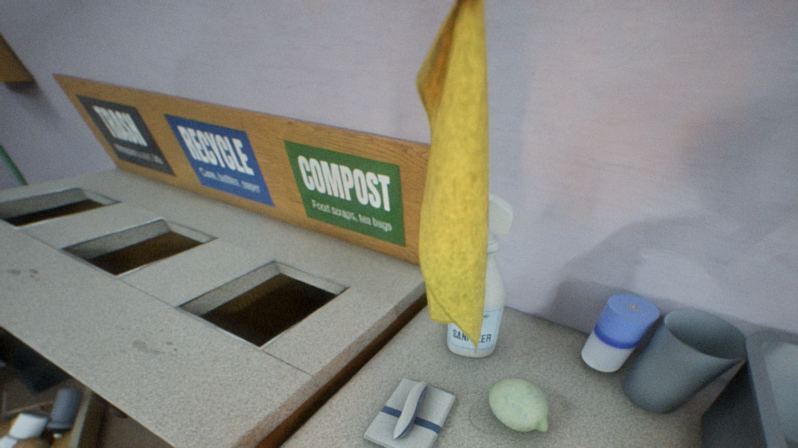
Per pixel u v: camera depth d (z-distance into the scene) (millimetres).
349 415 443
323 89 520
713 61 314
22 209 794
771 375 414
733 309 458
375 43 440
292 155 619
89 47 705
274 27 489
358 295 577
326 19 448
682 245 433
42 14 704
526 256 554
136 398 397
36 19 723
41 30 741
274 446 438
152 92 689
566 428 448
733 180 366
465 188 271
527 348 561
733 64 310
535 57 373
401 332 573
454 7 207
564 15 340
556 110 397
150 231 744
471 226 294
